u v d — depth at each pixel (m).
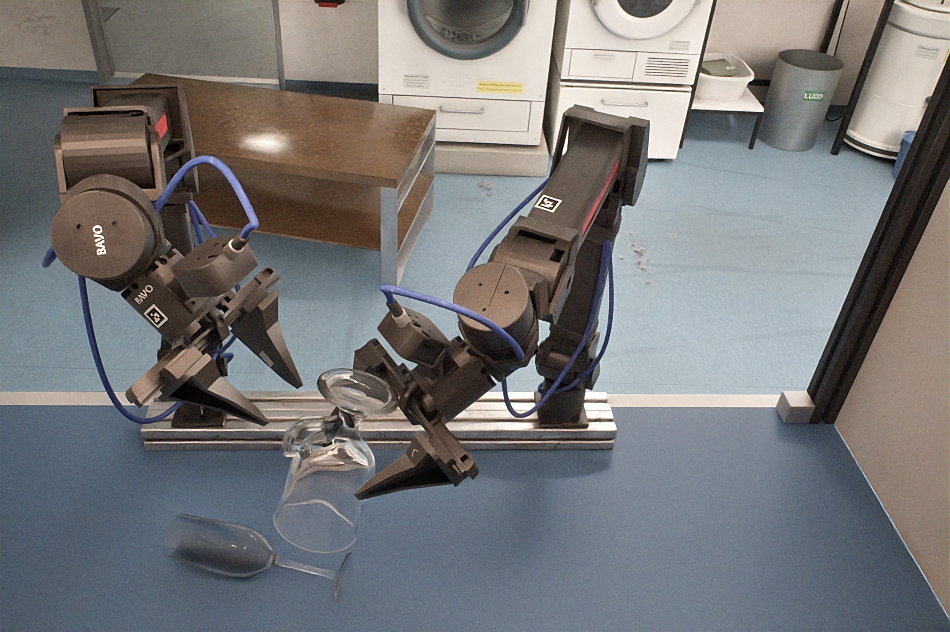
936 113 0.938
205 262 0.569
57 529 0.986
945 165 0.953
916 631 0.939
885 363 1.089
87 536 0.980
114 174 0.614
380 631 0.901
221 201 2.975
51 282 2.782
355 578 0.954
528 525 1.031
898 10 3.650
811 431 1.201
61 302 2.695
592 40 3.438
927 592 0.983
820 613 0.951
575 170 0.803
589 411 1.150
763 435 1.188
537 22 3.249
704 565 0.997
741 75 4.006
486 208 3.376
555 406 1.107
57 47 4.116
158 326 0.631
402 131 2.894
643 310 2.847
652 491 1.089
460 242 3.146
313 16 4.050
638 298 2.905
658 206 3.475
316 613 0.914
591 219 0.801
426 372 0.685
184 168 0.590
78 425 1.127
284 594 0.931
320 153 2.714
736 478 1.117
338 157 2.698
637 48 3.463
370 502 1.047
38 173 3.401
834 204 3.583
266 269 0.709
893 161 3.971
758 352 2.690
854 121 3.999
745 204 3.535
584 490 1.084
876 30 3.641
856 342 1.129
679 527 1.042
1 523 0.988
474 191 3.491
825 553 1.022
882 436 1.094
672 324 2.789
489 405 1.148
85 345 2.525
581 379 1.035
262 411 1.113
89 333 0.680
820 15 4.103
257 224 0.544
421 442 0.644
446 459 0.648
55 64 4.169
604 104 3.564
